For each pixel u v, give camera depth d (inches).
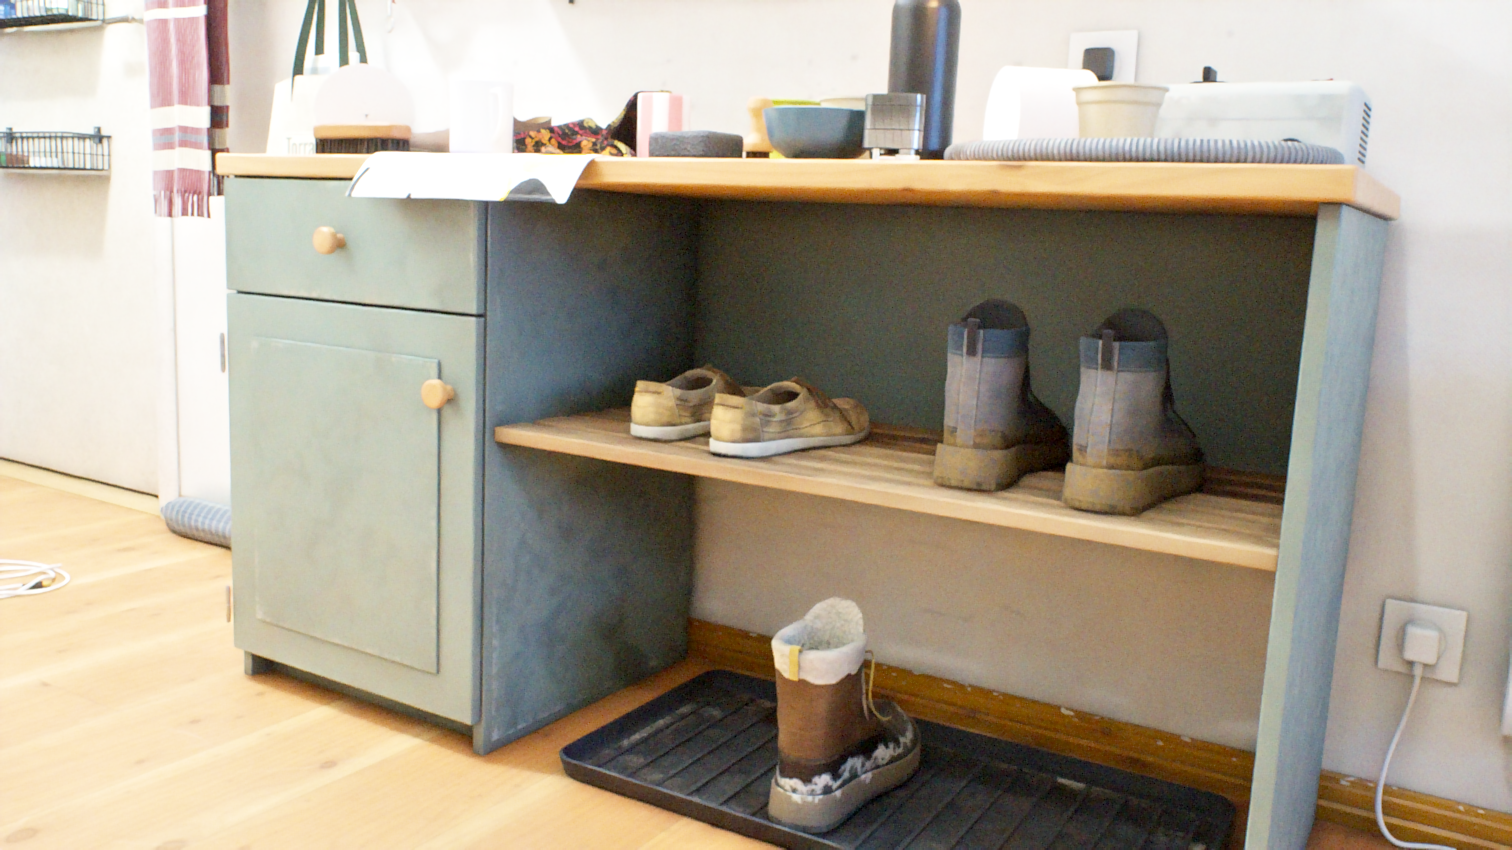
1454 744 55.18
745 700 68.71
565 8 76.54
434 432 58.79
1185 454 49.82
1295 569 40.12
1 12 107.98
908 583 68.50
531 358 60.30
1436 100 52.84
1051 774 61.20
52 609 79.59
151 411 108.00
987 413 48.21
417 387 59.06
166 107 89.33
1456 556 54.33
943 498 46.95
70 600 81.54
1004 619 65.76
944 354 64.38
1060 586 63.94
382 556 61.65
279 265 63.55
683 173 49.90
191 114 87.79
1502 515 53.24
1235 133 50.22
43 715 63.19
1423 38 52.84
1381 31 53.63
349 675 64.20
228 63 87.29
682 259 70.41
